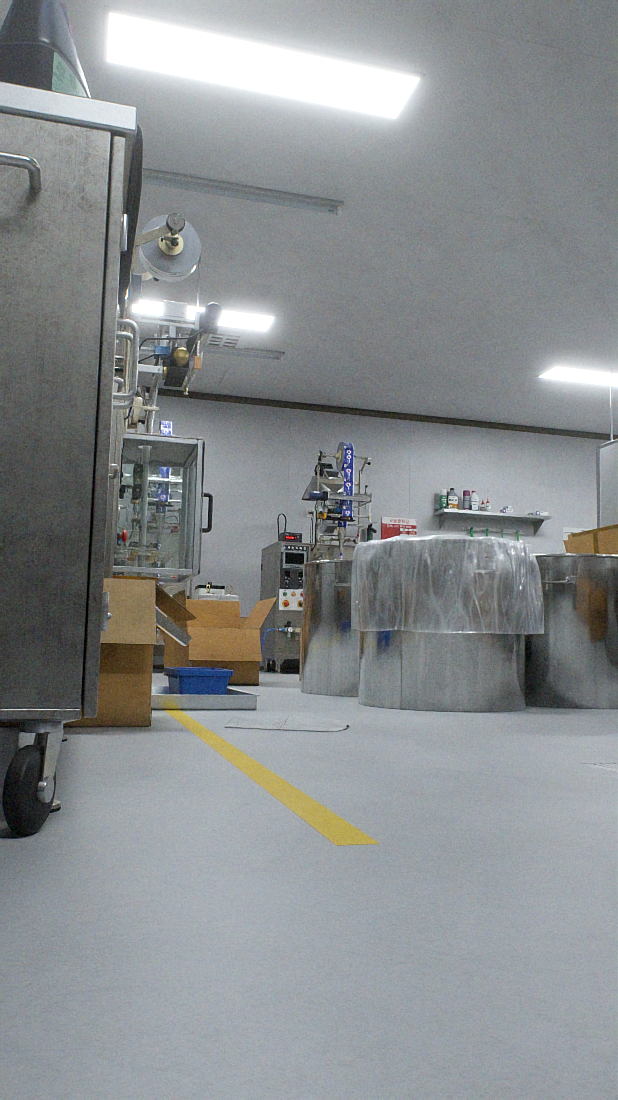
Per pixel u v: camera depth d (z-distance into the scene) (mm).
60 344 985
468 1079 423
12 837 917
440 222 4372
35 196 994
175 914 670
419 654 3012
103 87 3375
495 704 3007
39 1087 405
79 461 978
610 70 3203
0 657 935
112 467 1716
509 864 854
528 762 1654
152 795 1192
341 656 3787
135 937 615
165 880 766
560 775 1488
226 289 5260
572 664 3338
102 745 1756
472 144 3692
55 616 955
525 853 903
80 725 2113
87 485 978
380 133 3630
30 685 941
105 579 2162
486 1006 511
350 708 3022
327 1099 401
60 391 980
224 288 5246
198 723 2296
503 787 1340
